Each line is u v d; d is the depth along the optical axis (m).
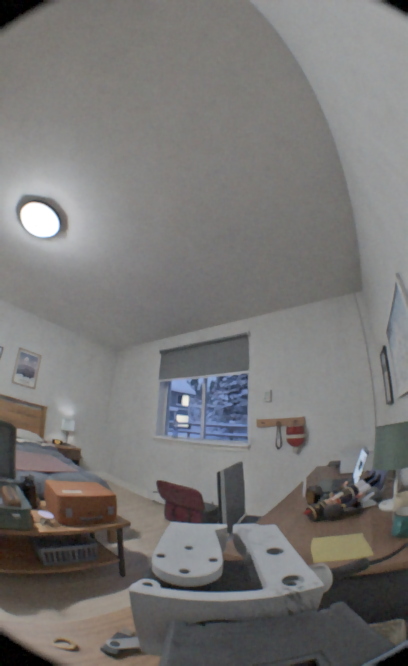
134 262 1.923
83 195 1.228
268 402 2.315
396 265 0.739
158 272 2.059
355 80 0.258
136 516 1.924
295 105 0.707
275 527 0.057
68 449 2.581
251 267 1.957
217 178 1.183
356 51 0.143
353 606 0.188
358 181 0.824
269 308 2.599
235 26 0.323
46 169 0.969
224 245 1.725
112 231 1.569
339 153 0.894
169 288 2.300
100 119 0.761
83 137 0.840
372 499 0.682
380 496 0.664
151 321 3.022
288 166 1.063
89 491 1.011
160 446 2.861
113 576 0.772
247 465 2.160
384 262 0.924
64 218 1.386
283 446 2.047
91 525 0.849
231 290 2.302
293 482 1.838
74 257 1.814
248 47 0.436
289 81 0.586
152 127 0.861
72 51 0.309
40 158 0.880
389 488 0.744
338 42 0.156
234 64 0.535
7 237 1.437
